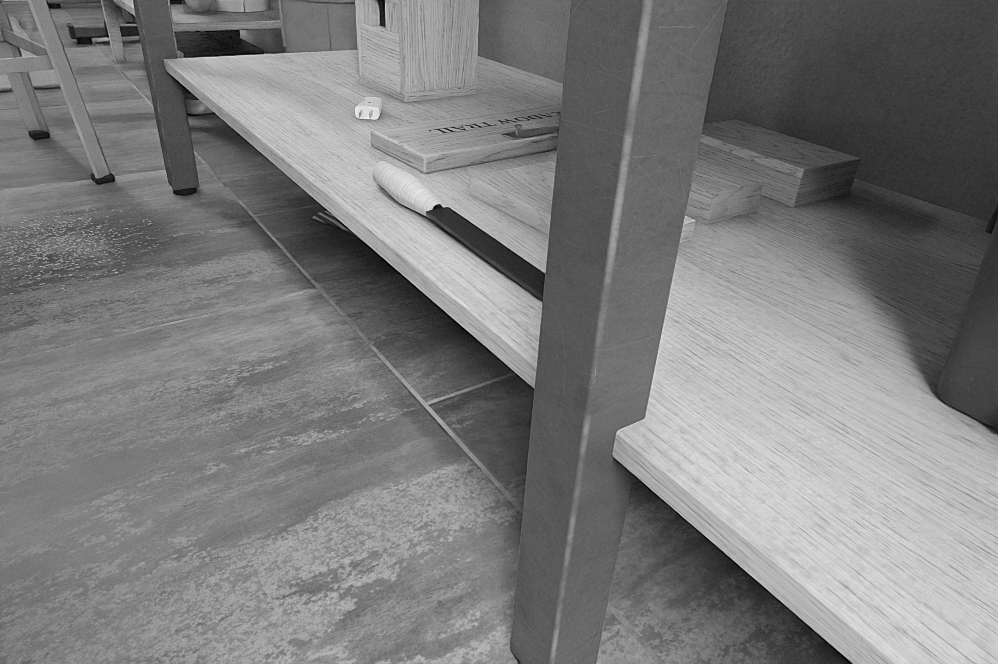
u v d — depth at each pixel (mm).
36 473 621
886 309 487
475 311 454
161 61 1106
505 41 1306
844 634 266
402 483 635
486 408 738
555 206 315
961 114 705
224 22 1536
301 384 758
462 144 716
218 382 753
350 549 566
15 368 755
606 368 326
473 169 708
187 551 556
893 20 736
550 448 370
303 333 848
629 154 272
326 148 743
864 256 567
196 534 571
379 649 491
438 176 683
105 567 539
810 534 300
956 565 290
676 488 327
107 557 547
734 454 344
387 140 725
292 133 785
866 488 327
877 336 453
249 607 515
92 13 3001
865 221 637
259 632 498
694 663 494
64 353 785
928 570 287
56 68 1142
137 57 2238
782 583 286
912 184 761
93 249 1017
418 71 933
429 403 740
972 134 701
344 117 857
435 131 754
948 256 576
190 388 741
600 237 295
